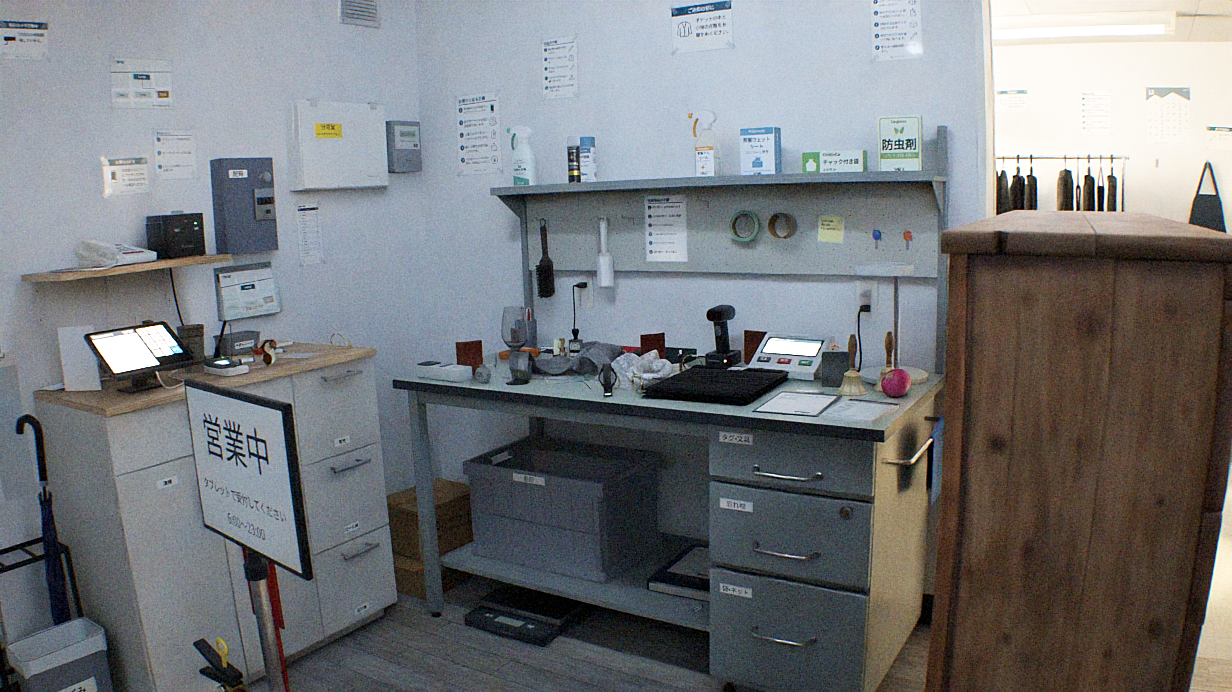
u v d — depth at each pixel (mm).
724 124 2839
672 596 2639
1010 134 5930
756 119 2777
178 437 2219
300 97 3026
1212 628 2468
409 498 3307
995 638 940
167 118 2592
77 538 2274
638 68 2968
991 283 883
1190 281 783
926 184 2495
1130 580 857
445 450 3770
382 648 2747
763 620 2275
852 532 2101
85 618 2237
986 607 940
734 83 2794
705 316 2999
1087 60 5537
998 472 911
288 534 1180
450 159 3482
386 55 3351
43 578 2329
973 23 2361
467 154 3429
